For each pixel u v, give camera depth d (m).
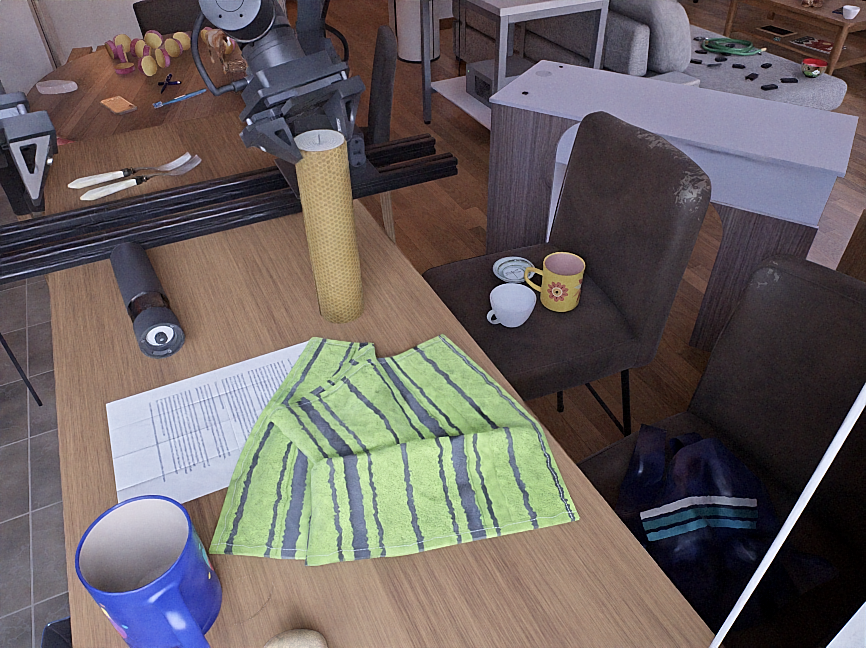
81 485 0.627
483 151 3.558
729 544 0.962
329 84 0.660
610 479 1.067
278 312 0.826
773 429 1.050
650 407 2.112
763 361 1.033
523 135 2.135
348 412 0.670
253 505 0.600
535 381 1.287
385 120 2.361
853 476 0.944
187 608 0.449
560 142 2.096
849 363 0.925
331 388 0.704
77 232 0.968
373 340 0.783
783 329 0.995
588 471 1.083
